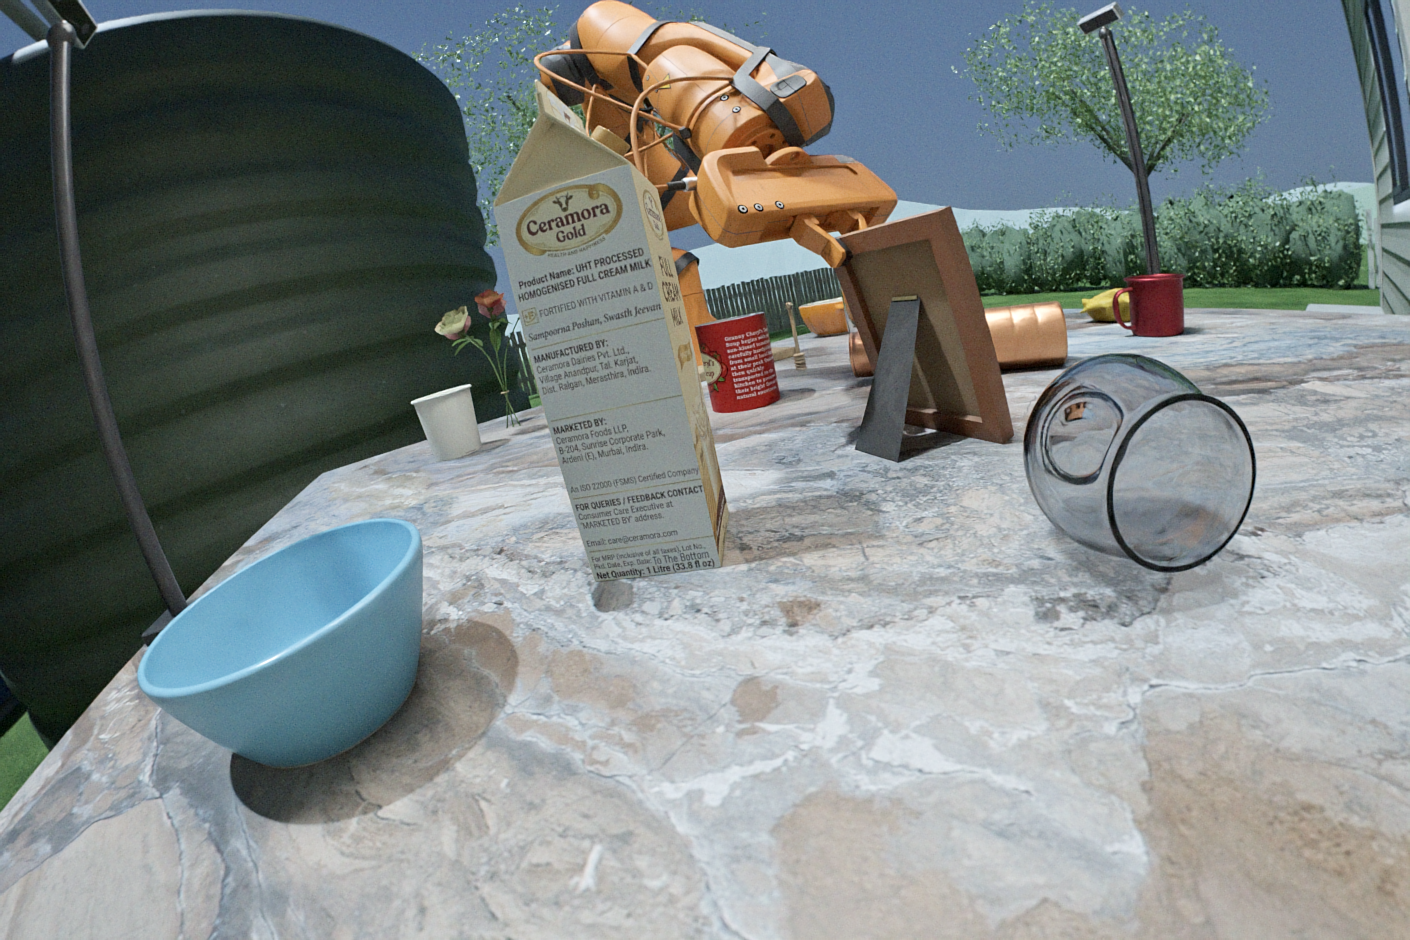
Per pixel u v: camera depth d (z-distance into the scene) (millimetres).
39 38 799
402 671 196
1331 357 296
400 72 1691
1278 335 408
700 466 265
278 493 1349
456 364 1973
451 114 2140
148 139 941
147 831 120
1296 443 201
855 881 99
